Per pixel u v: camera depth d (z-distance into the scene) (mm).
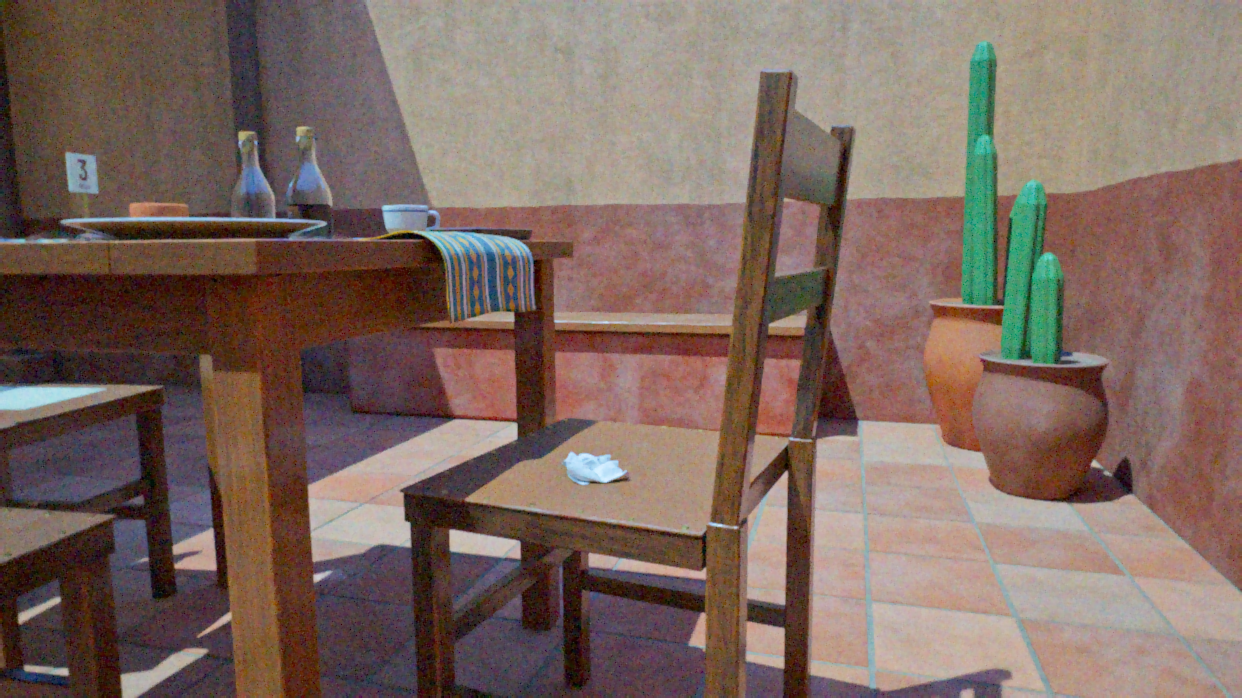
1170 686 1330
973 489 2396
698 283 3453
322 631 1548
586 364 3221
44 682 873
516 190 3636
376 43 3739
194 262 730
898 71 3123
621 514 852
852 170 3218
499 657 1443
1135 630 1527
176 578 1800
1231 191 1783
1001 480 2345
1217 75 1871
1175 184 2095
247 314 757
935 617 1583
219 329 768
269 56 3910
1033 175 3037
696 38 3324
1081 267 2929
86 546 829
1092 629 1526
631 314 3470
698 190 3403
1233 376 1748
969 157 2835
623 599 1675
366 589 1734
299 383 814
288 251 750
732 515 784
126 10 4113
